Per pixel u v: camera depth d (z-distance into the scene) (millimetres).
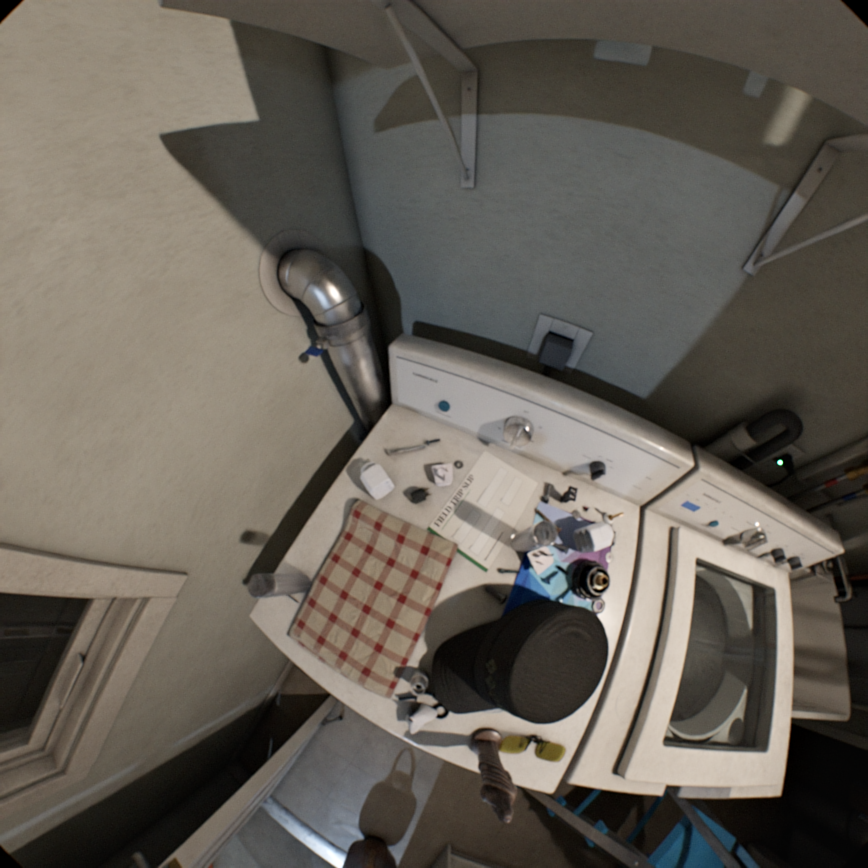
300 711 655
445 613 321
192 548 298
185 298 190
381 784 445
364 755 542
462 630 304
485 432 486
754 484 225
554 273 316
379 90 149
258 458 417
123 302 122
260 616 305
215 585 358
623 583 310
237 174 154
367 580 351
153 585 210
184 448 260
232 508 380
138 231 100
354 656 275
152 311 158
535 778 137
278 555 559
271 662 627
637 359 341
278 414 433
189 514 286
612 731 160
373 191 312
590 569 309
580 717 190
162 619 220
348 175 292
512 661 192
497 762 140
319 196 277
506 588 338
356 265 446
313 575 357
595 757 139
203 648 320
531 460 471
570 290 324
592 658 190
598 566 308
